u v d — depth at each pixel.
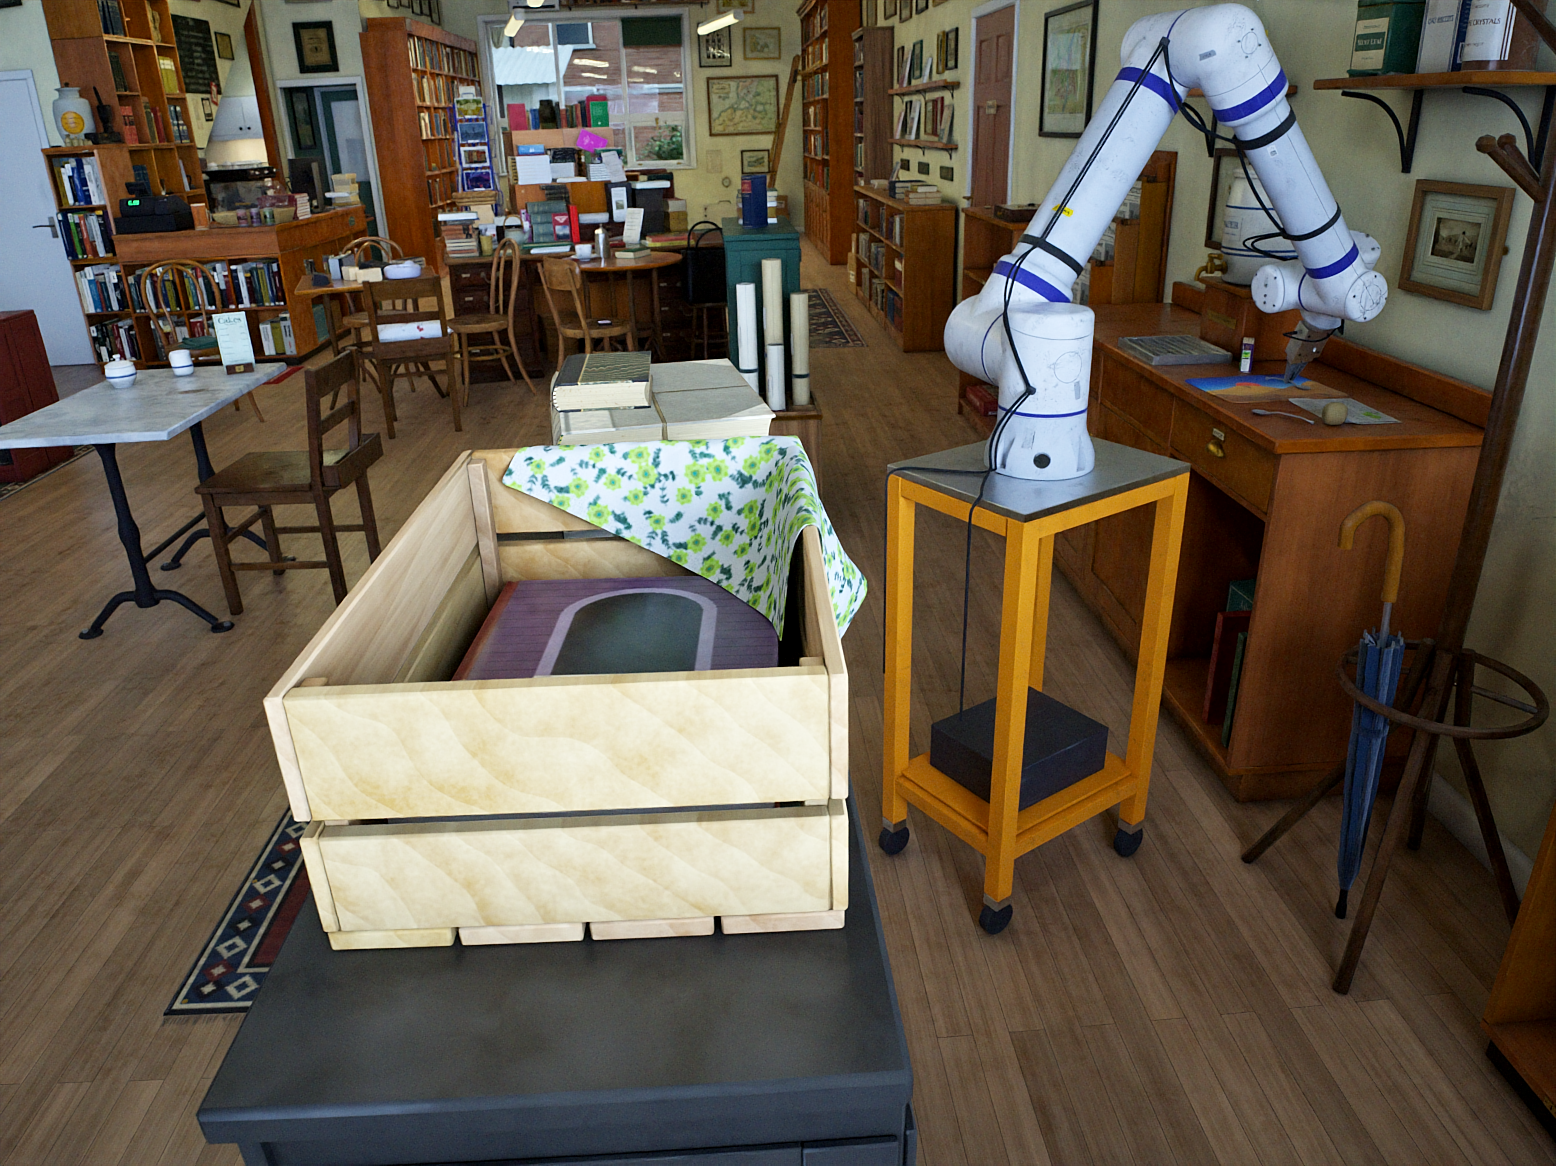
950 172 7.015
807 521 0.670
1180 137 3.529
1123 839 2.238
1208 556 2.753
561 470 0.831
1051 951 2.017
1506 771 2.138
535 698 0.486
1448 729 1.727
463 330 6.020
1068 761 2.107
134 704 2.997
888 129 9.193
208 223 7.065
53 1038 1.861
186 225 7.103
